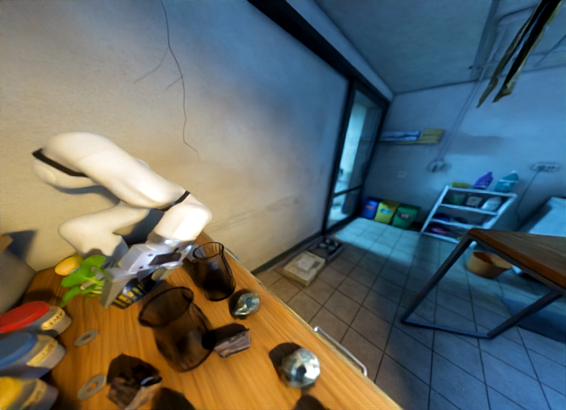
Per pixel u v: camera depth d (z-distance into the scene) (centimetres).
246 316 36.7
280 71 81.9
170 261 30.4
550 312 111.0
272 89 82.5
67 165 26.4
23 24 35.0
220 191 83.5
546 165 146.1
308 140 118.3
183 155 65.6
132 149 54.4
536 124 144.4
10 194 41.5
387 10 84.4
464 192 190.0
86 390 25.6
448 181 197.0
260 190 103.2
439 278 78.6
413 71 145.8
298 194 135.8
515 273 147.8
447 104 175.9
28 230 45.6
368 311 107.8
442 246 187.4
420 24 92.8
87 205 51.9
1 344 25.1
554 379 77.7
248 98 75.6
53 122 42.0
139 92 50.6
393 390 72.3
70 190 48.3
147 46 48.3
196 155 69.0
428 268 150.4
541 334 97.0
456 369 80.1
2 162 39.2
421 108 190.7
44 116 40.8
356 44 111.9
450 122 179.0
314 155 130.9
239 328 35.2
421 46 111.7
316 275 137.4
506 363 83.1
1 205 41.2
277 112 90.0
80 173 27.0
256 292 44.2
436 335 94.9
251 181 95.3
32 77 37.9
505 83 64.7
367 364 80.8
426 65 135.3
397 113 207.2
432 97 181.6
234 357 30.3
